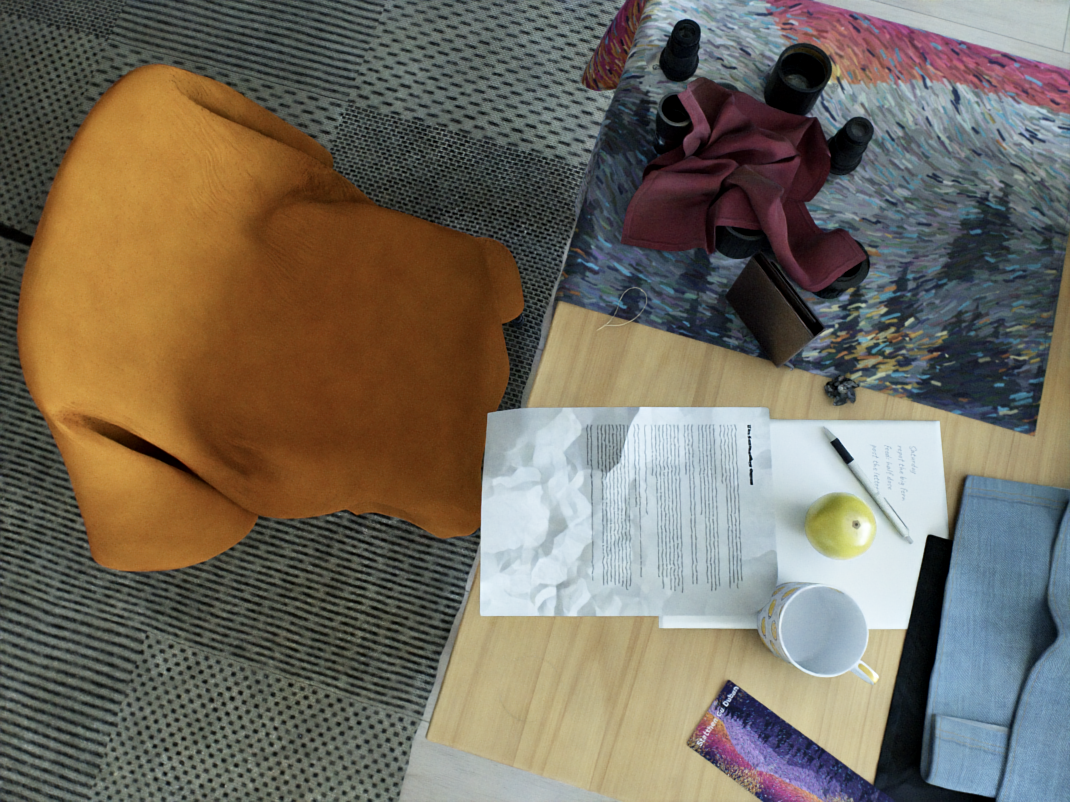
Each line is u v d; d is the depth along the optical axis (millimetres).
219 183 996
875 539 824
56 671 1510
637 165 906
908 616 809
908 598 813
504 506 831
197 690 1504
